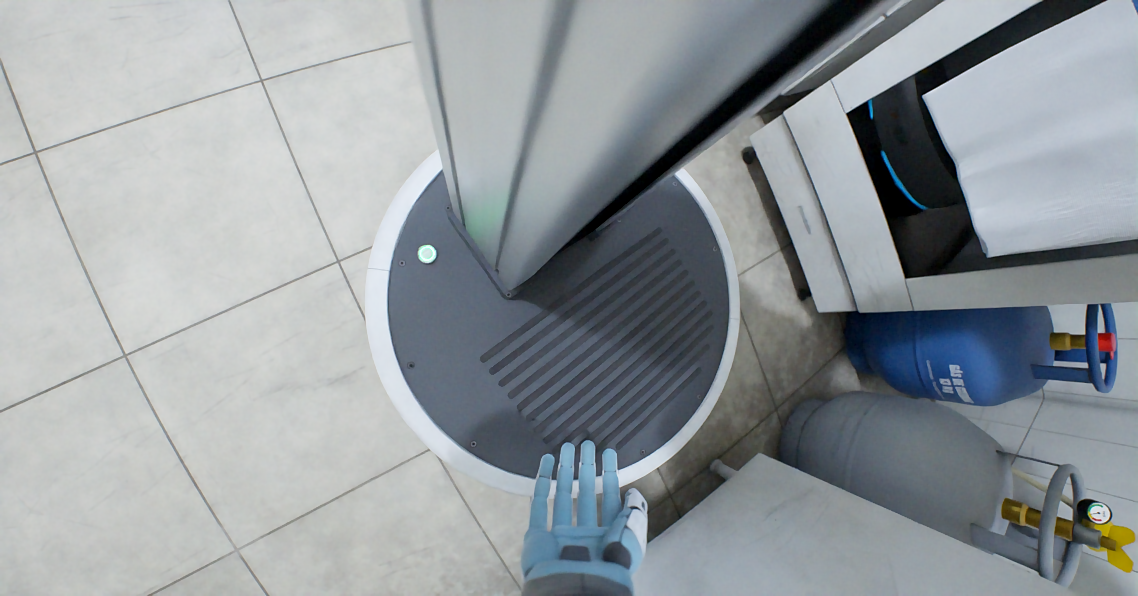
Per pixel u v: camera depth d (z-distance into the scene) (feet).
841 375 2.925
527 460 1.158
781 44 0.422
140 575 1.336
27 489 1.211
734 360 2.508
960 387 2.047
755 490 1.765
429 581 1.771
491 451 1.123
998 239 1.243
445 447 1.075
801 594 1.147
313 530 1.608
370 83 1.815
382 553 1.706
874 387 3.096
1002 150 1.122
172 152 1.484
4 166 1.238
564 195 0.304
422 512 1.789
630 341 1.303
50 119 1.305
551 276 1.221
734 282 1.477
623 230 1.319
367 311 1.034
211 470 1.477
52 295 1.291
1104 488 1.743
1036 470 2.080
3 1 1.237
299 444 1.619
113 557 1.305
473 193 0.618
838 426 2.110
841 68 2.202
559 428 1.195
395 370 1.042
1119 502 1.638
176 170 1.488
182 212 1.493
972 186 1.250
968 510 1.433
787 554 1.327
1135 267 0.996
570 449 0.934
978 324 1.924
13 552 1.173
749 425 2.531
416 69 1.901
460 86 0.339
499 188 0.458
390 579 1.708
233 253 1.565
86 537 1.275
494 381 1.140
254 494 1.532
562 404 1.208
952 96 1.183
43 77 1.295
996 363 1.857
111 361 1.362
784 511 1.542
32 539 1.202
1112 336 1.543
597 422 1.245
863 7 0.328
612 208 1.116
